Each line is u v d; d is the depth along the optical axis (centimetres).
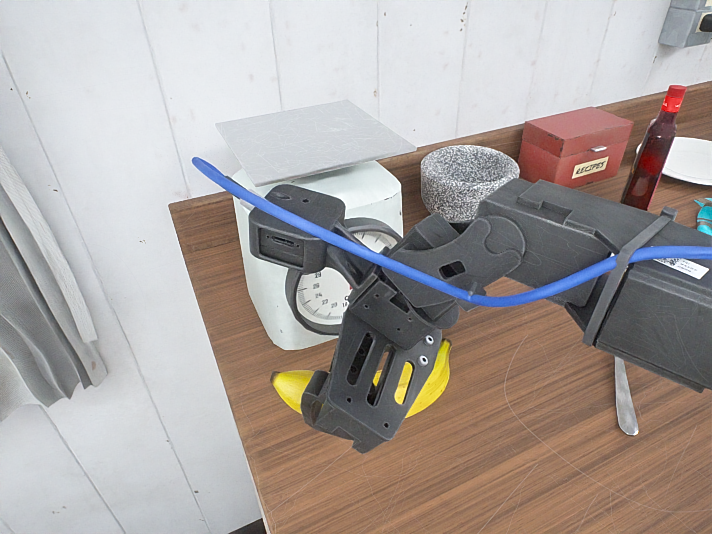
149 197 61.8
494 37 71.0
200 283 60.6
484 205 22.2
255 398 46.3
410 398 27.7
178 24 53.0
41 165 54.6
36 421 72.7
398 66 66.9
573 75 81.6
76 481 82.7
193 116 58.8
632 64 86.2
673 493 38.0
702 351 17.1
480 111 77.2
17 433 72.4
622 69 85.8
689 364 17.5
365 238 45.9
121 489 88.5
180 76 55.8
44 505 82.5
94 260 63.2
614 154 77.2
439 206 63.4
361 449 26.6
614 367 47.4
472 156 69.3
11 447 73.3
